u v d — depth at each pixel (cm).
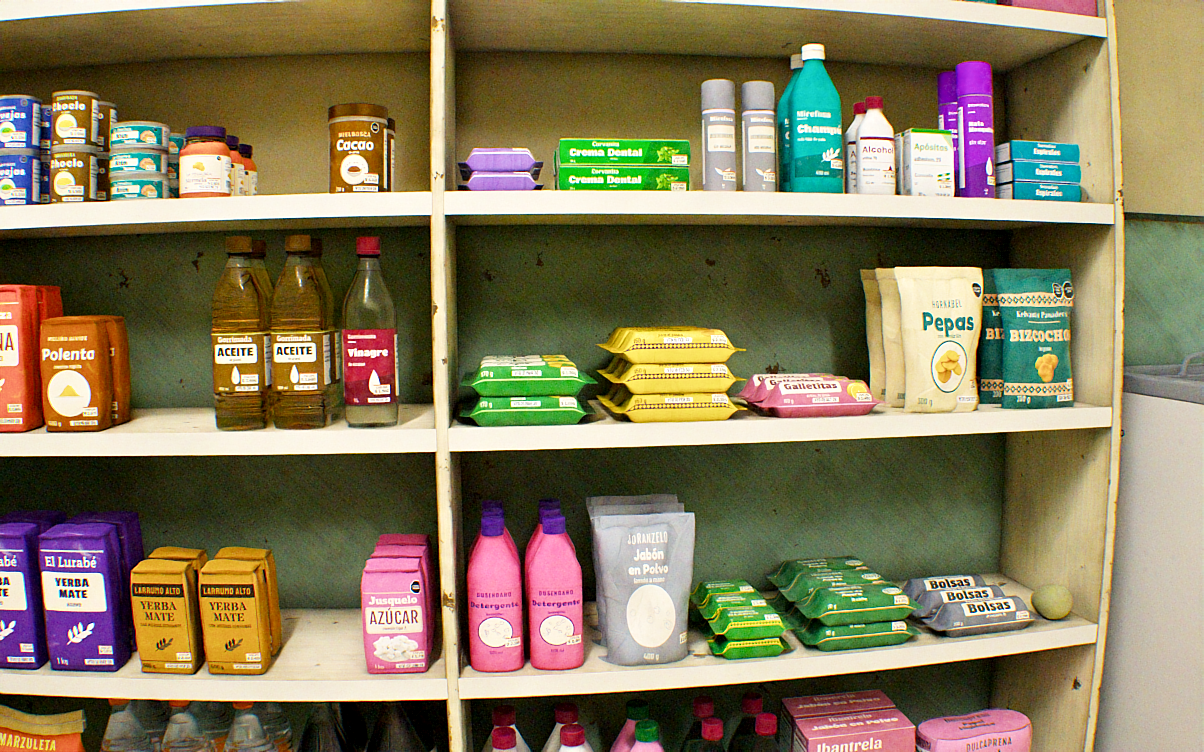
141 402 154.5
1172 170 175.5
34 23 122.2
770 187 133.0
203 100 152.5
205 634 127.7
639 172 130.5
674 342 132.3
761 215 144.6
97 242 151.7
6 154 119.0
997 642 140.2
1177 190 176.0
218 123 153.1
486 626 132.0
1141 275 175.9
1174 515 139.0
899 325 144.5
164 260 153.5
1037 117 158.5
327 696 128.0
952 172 136.0
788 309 167.3
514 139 159.6
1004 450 174.4
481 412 130.0
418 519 161.8
